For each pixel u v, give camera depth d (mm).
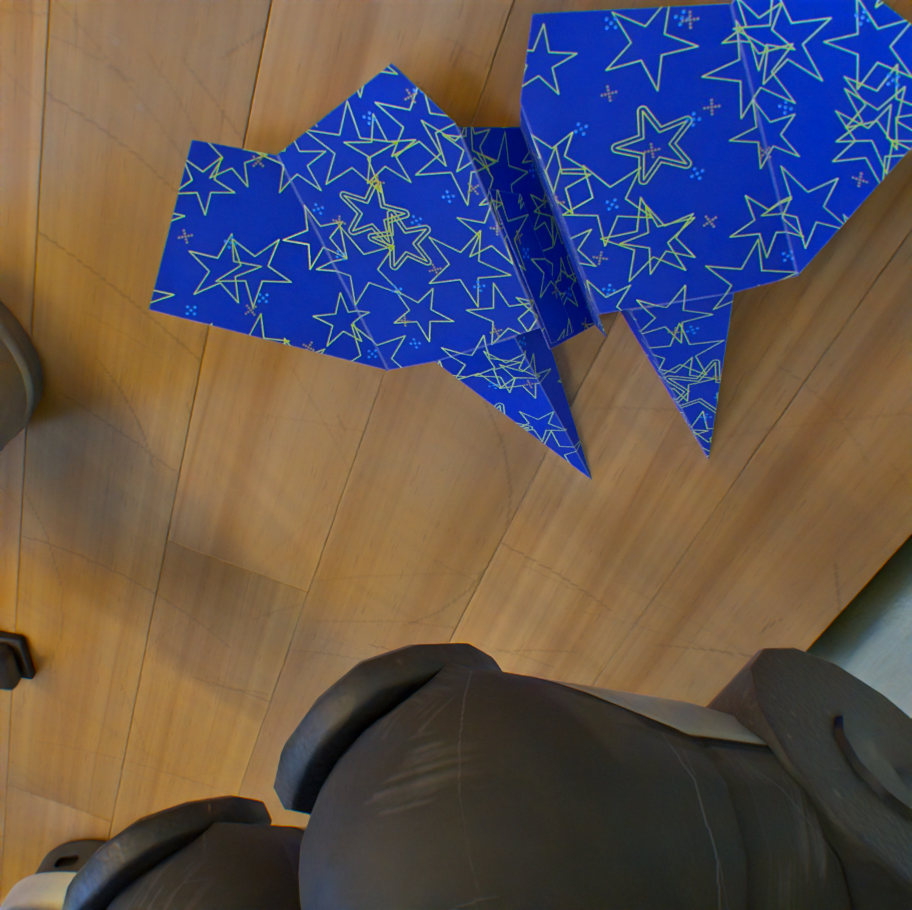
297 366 255
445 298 218
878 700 71
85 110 223
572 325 224
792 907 52
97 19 210
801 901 53
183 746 372
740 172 190
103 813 414
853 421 234
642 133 188
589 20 177
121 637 338
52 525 310
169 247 209
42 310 259
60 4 209
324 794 51
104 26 210
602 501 263
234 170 206
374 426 262
